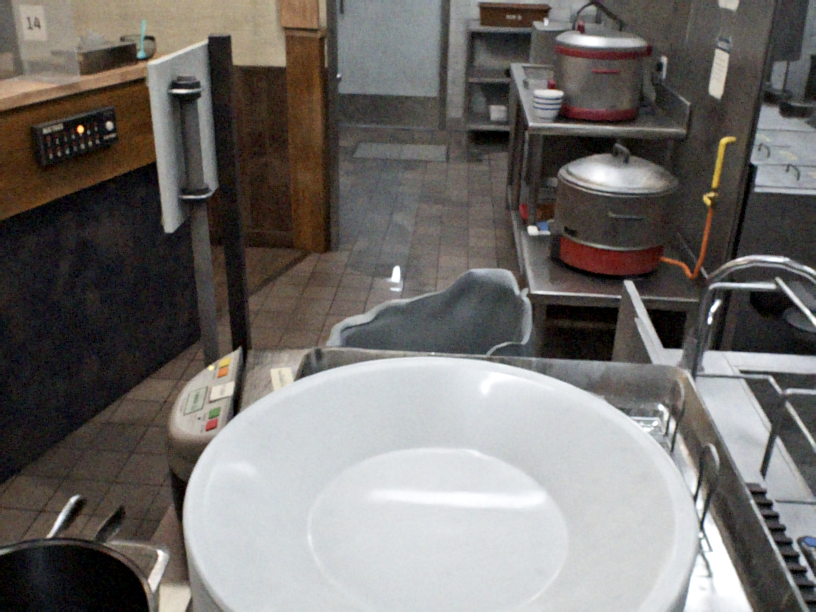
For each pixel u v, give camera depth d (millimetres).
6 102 2034
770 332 2917
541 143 3050
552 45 4380
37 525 2151
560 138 4598
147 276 2778
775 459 1166
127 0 3615
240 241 1541
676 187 2676
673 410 873
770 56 2254
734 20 2504
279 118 3801
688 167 2951
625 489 458
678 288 2683
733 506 694
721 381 1372
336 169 3911
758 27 2293
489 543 444
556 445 507
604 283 2707
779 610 586
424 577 420
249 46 3667
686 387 855
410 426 534
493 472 503
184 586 1020
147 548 945
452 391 550
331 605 388
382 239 4234
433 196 4946
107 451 2468
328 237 4038
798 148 2971
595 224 2645
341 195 4923
